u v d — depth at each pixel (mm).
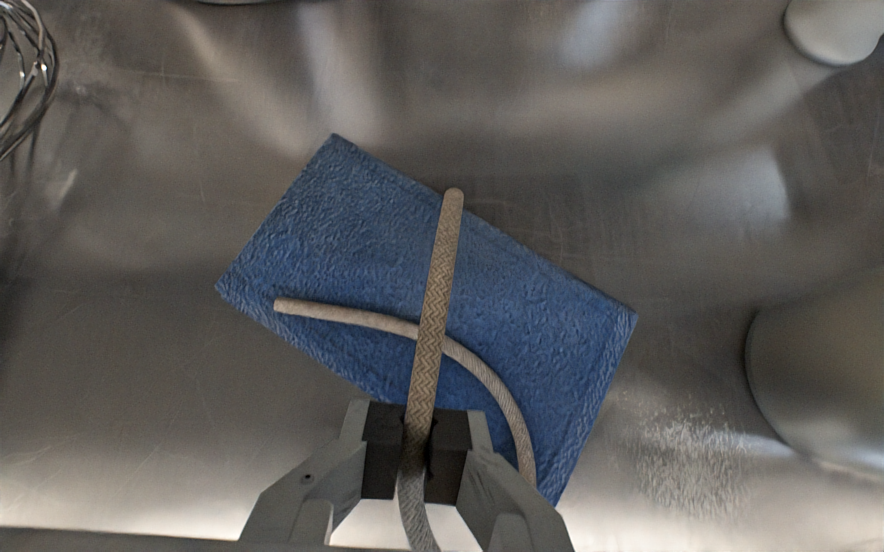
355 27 253
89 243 206
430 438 103
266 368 193
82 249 205
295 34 249
